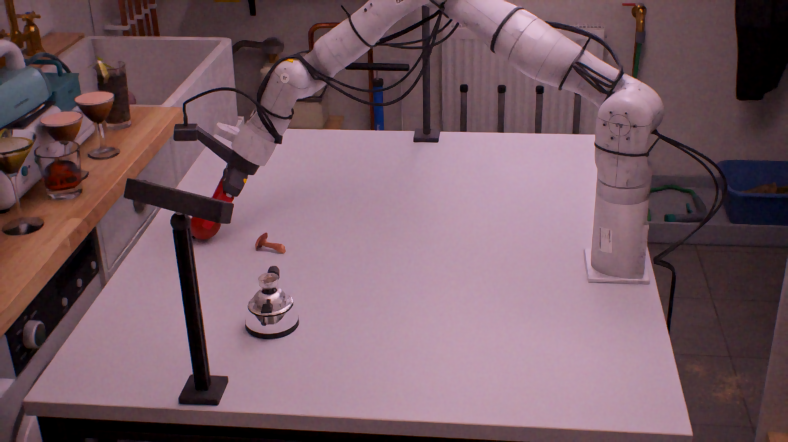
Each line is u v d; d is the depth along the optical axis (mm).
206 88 2677
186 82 2564
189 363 1543
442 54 3728
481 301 1687
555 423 1393
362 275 1774
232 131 1852
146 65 2963
